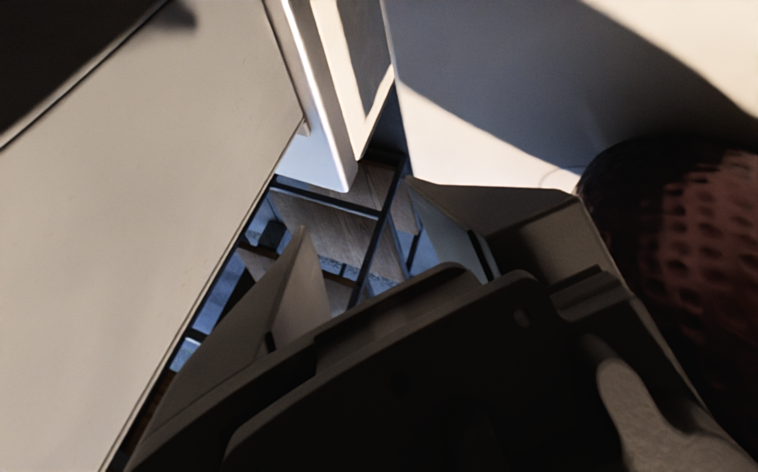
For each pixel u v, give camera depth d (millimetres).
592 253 95
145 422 1454
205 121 218
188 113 207
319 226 1933
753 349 132
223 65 224
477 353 75
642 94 195
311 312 130
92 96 166
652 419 70
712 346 134
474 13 201
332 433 73
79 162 165
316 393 73
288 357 84
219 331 109
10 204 149
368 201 2068
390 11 218
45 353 168
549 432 74
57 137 157
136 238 191
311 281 141
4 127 146
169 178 202
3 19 194
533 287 77
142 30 182
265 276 129
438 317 76
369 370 74
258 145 258
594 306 78
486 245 96
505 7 193
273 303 109
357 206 1739
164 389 1490
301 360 84
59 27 183
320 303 142
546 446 73
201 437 82
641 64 186
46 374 170
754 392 129
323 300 147
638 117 202
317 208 1842
